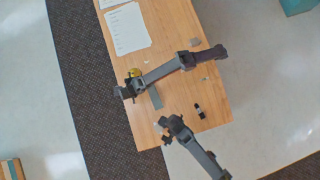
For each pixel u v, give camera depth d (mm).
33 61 2812
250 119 2159
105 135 2514
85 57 2640
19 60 2868
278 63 2114
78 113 2608
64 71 2691
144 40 1519
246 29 2228
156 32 1509
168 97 1459
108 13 1596
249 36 2216
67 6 2756
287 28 2100
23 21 2907
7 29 2967
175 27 1481
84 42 2658
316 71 1978
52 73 2731
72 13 2729
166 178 2320
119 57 1557
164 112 1458
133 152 2427
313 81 1983
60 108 2670
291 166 1981
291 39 2082
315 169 1894
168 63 1134
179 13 1480
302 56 2036
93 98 2579
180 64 1102
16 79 2856
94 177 2507
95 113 2560
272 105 2105
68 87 2662
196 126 1403
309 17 2025
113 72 2546
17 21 2934
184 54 1127
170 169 2321
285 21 2109
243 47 2227
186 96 1432
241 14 2250
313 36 2005
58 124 2662
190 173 2268
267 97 2126
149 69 1502
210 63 1410
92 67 2610
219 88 1385
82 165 2554
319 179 1871
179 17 1479
